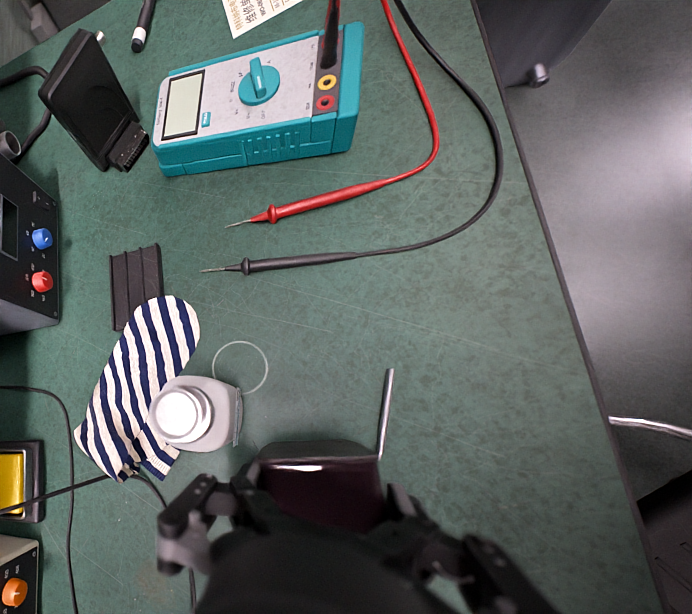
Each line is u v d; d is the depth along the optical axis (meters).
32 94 0.512
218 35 0.396
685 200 0.741
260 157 0.335
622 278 0.761
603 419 0.227
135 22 0.451
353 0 0.338
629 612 0.210
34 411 0.419
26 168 0.493
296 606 0.081
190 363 0.348
